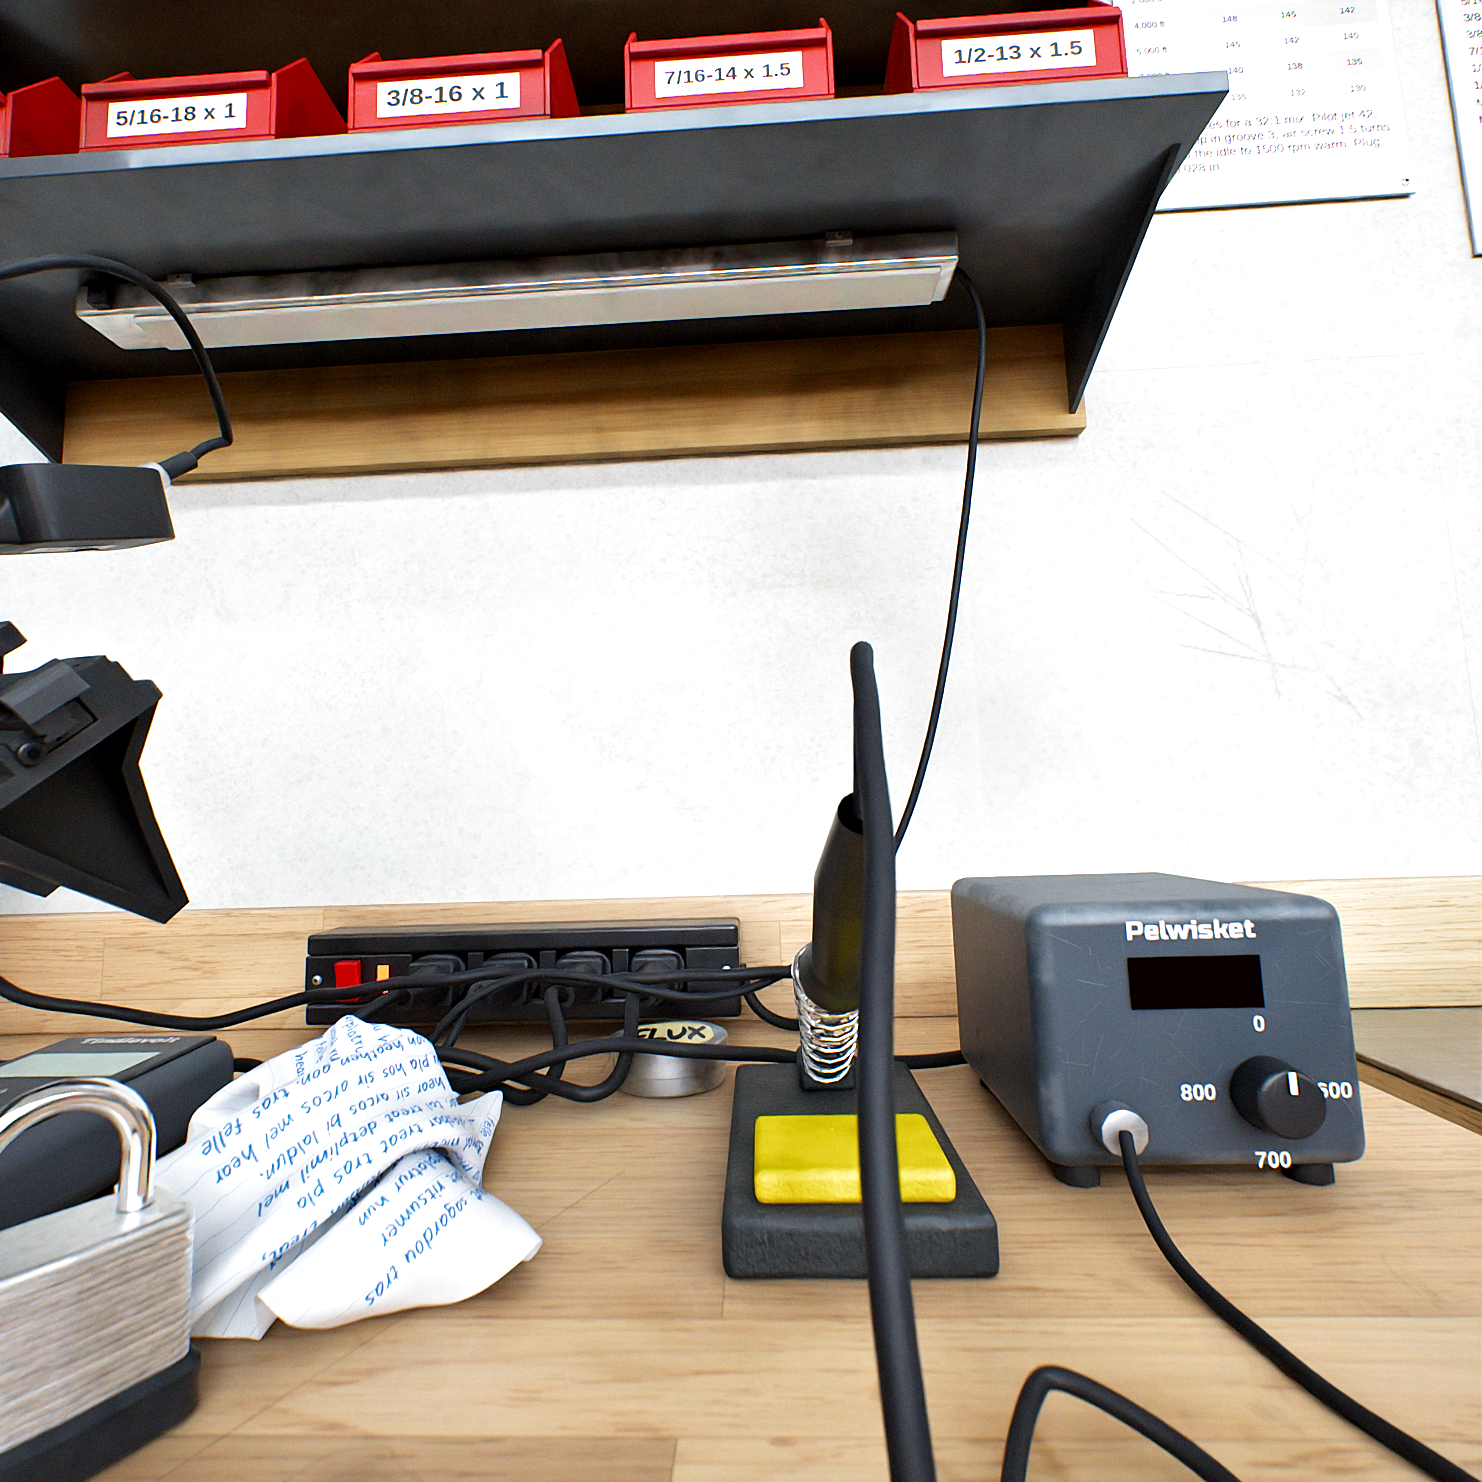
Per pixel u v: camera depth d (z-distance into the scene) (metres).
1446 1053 0.419
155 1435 0.180
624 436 0.586
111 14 0.536
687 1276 0.238
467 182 0.433
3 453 0.625
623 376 0.591
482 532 0.598
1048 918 0.290
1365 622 0.558
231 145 0.416
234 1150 0.228
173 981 0.549
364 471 0.605
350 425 0.598
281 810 0.582
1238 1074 0.277
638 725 0.576
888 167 0.431
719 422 0.583
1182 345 0.587
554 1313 0.223
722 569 0.585
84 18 0.538
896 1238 0.084
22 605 0.610
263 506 0.609
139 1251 0.183
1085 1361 0.197
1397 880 0.518
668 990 0.425
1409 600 0.558
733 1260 0.235
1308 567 0.564
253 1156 0.228
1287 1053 0.280
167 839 0.584
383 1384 0.197
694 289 0.488
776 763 0.568
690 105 0.407
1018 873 0.551
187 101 0.422
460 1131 0.251
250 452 0.599
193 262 0.487
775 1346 0.206
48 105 0.450
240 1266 0.207
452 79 0.415
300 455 0.597
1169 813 0.550
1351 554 0.564
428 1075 0.268
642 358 0.592
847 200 0.454
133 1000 0.549
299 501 0.608
